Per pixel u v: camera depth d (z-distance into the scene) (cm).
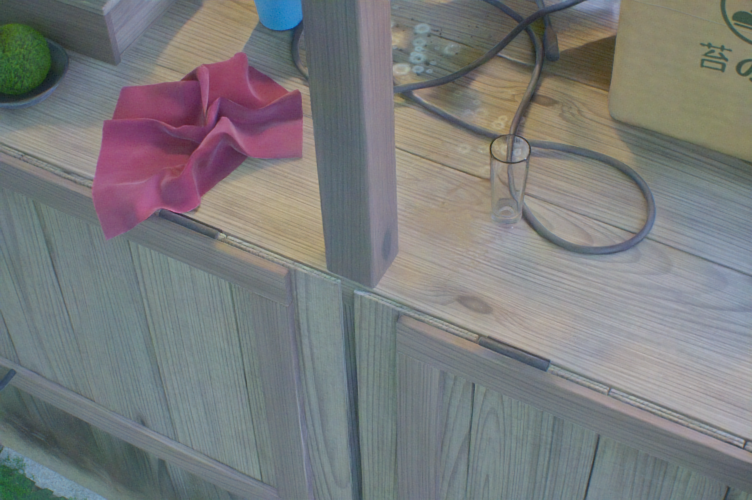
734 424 106.7
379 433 132.9
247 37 140.8
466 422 123.3
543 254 119.5
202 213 124.6
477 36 139.3
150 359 146.9
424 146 129.0
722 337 112.5
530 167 126.5
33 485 202.1
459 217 122.7
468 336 113.9
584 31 139.2
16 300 154.2
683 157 126.6
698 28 116.9
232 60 134.2
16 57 131.5
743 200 122.6
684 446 107.2
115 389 157.2
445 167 127.0
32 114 134.7
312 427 139.0
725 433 106.2
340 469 142.5
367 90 99.3
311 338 126.6
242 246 121.6
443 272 118.6
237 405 144.1
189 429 154.7
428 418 124.0
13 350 164.9
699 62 119.7
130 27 138.7
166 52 139.9
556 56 134.7
